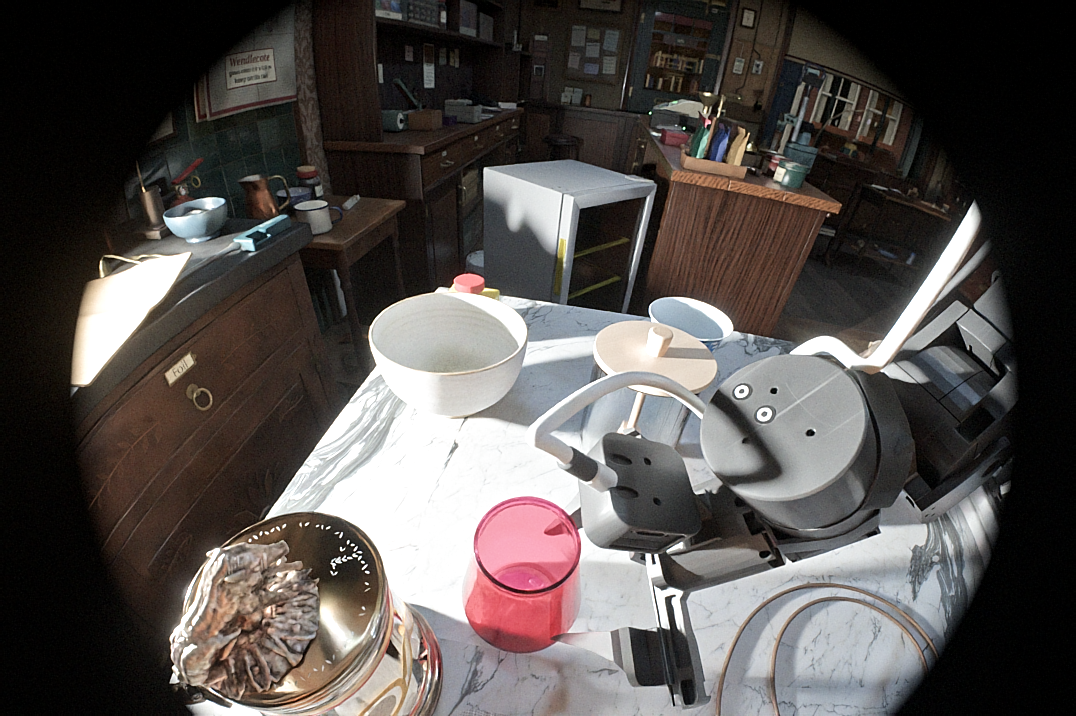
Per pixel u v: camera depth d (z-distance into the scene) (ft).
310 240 2.649
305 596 0.543
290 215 4.193
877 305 10.054
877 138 14.537
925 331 0.566
